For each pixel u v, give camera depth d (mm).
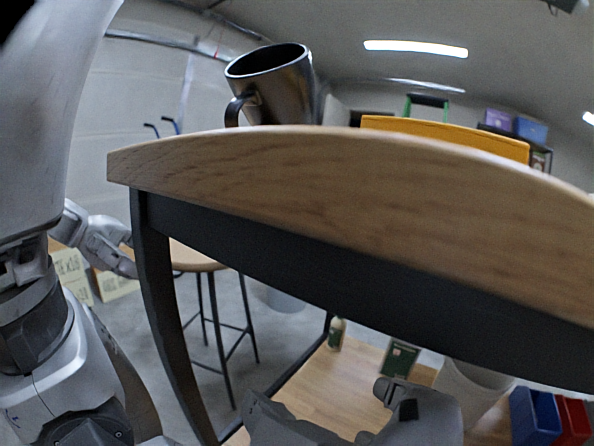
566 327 68
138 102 1317
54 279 86
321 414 610
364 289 115
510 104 2402
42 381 51
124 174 157
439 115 3169
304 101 192
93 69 790
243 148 84
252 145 82
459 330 96
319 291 128
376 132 62
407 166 59
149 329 1041
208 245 167
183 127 1830
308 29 1924
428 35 1594
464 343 96
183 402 332
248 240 144
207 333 1139
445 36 1501
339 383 734
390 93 3420
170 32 1170
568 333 67
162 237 244
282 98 176
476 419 512
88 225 228
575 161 2135
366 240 71
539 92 1627
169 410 670
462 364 696
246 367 987
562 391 805
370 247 71
